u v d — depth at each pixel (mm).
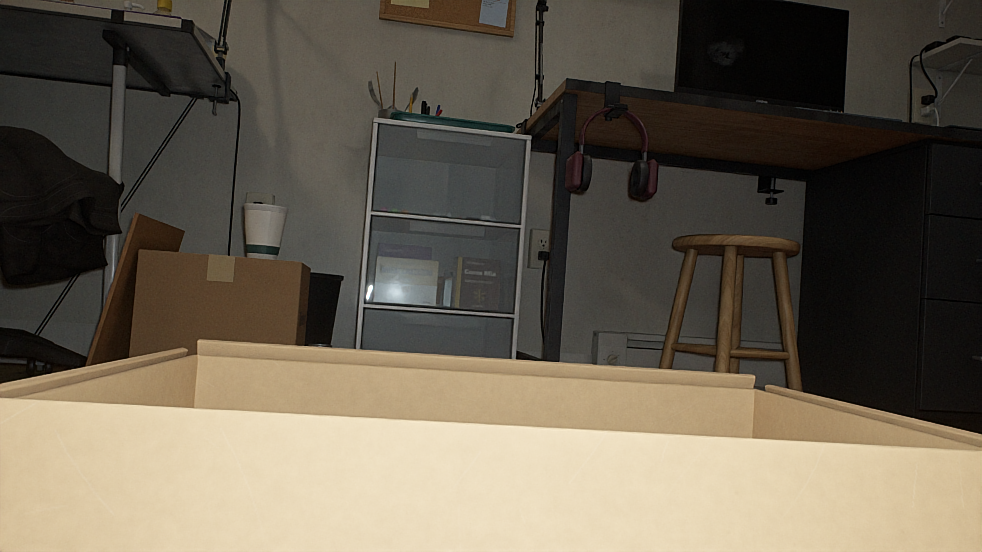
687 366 2210
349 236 2100
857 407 356
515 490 188
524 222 1763
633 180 1571
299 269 1430
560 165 1585
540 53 2010
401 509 182
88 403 182
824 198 2122
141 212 2001
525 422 435
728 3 2130
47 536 171
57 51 1718
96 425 180
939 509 200
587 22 2246
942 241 1724
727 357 1703
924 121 2409
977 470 205
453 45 2169
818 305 2110
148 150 2009
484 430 192
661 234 2270
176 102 2025
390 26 2137
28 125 1957
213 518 176
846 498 198
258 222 1462
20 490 173
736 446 199
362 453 186
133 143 2003
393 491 184
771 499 195
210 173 2036
